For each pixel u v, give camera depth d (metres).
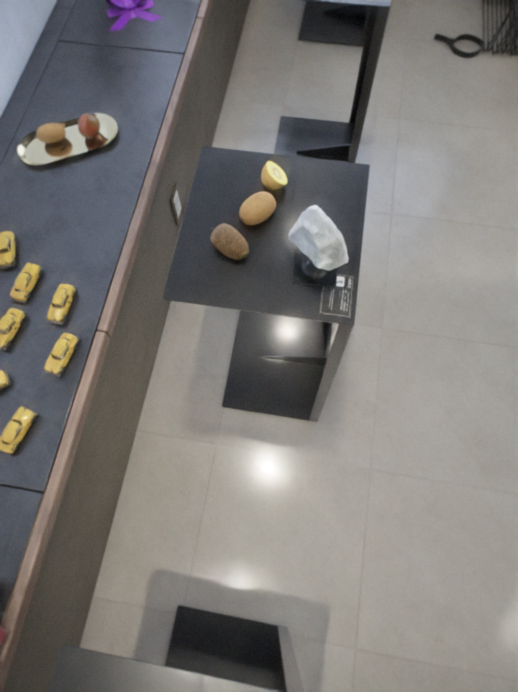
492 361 1.587
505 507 1.419
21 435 1.041
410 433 1.505
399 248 1.754
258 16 2.229
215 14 1.714
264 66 2.109
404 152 1.917
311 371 1.578
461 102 2.009
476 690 1.255
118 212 1.275
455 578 1.353
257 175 1.009
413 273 1.714
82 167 1.333
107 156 1.346
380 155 1.914
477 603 1.329
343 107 2.012
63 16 1.565
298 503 1.435
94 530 1.290
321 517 1.419
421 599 1.335
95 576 1.350
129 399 1.413
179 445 1.506
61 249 1.236
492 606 1.325
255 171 1.013
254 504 1.436
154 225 1.404
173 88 1.444
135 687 0.679
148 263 1.401
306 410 1.530
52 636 1.124
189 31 1.527
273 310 0.892
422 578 1.354
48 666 1.127
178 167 1.550
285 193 0.990
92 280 1.200
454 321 1.642
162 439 1.514
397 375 1.576
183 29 1.531
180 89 1.436
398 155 1.912
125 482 1.468
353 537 1.397
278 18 2.222
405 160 1.902
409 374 1.576
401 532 1.400
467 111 1.990
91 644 1.311
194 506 1.438
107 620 1.332
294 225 0.868
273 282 0.914
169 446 1.505
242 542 1.398
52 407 1.082
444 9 2.221
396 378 1.572
